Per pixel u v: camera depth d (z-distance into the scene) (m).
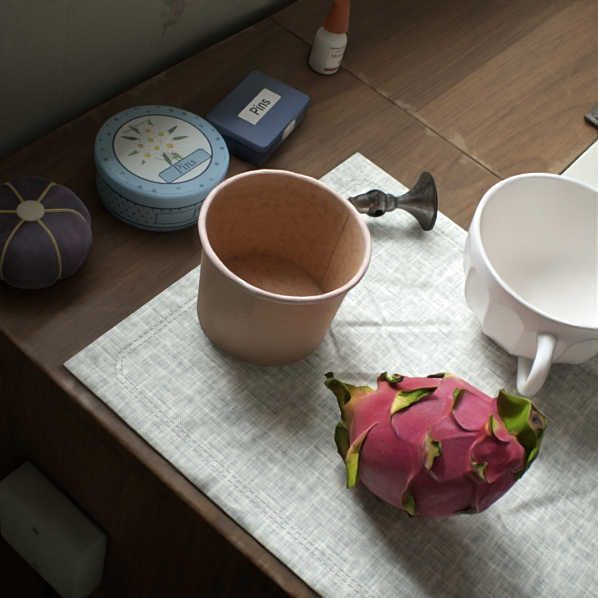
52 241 0.561
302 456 0.550
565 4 0.927
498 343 0.630
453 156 0.742
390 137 0.739
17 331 0.561
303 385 0.580
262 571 0.506
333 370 0.591
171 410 0.550
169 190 0.605
